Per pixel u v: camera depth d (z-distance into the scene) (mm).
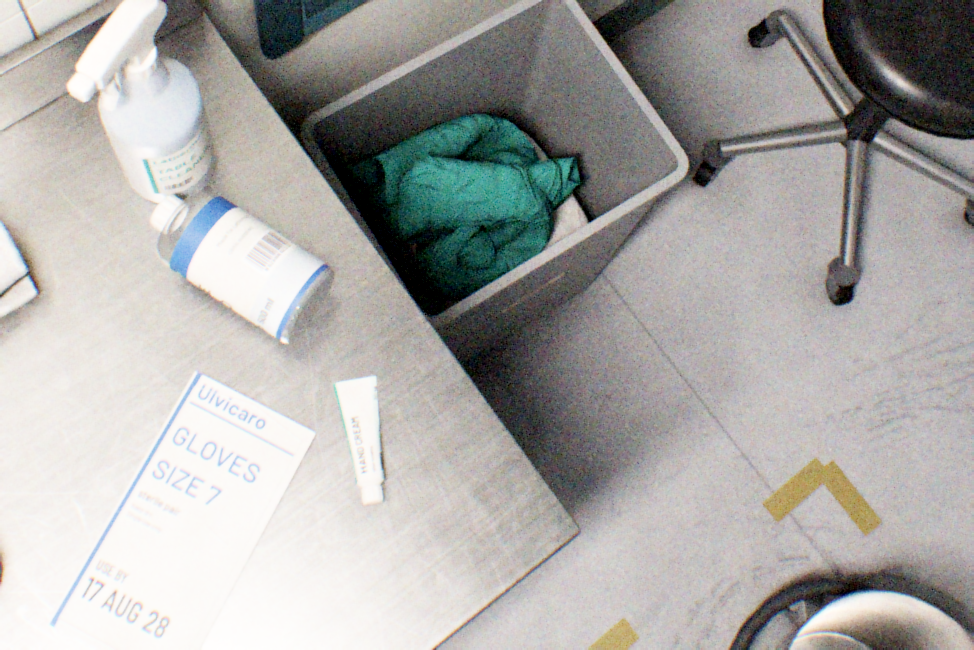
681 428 2225
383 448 1274
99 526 1223
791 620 2095
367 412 1276
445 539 1247
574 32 1905
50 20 1294
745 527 2171
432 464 1273
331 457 1266
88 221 1334
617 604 2106
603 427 2213
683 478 2193
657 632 2095
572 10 1882
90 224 1333
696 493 2185
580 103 1998
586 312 2287
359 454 1251
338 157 1910
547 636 2077
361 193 1985
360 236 1354
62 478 1236
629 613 2102
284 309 1246
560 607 2096
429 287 1891
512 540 1252
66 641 1183
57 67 1334
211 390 1272
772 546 2164
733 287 2330
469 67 1923
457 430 1288
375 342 1313
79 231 1329
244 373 1290
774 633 2111
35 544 1212
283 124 1394
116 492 1236
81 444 1249
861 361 2300
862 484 2217
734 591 2130
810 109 2481
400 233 1852
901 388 2288
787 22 2429
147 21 1110
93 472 1241
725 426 2233
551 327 2271
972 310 2356
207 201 1280
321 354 1304
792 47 2423
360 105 1815
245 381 1287
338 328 1315
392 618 1216
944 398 2288
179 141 1231
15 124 1366
